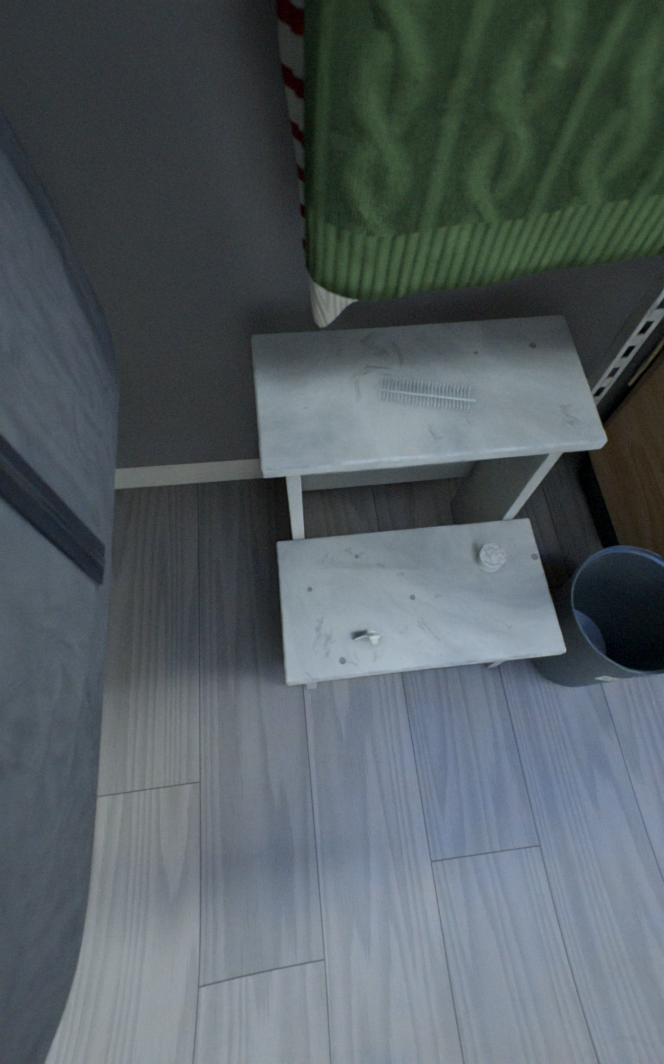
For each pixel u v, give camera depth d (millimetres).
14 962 299
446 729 992
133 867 887
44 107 519
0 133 374
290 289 723
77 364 431
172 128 539
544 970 864
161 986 835
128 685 996
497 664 1012
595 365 948
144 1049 815
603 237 385
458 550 861
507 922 883
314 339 694
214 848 902
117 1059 812
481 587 838
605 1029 849
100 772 938
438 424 653
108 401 518
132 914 865
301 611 809
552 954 872
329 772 955
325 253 364
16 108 520
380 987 845
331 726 984
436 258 372
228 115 534
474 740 987
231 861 896
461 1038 831
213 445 1021
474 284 397
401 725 991
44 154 550
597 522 1160
